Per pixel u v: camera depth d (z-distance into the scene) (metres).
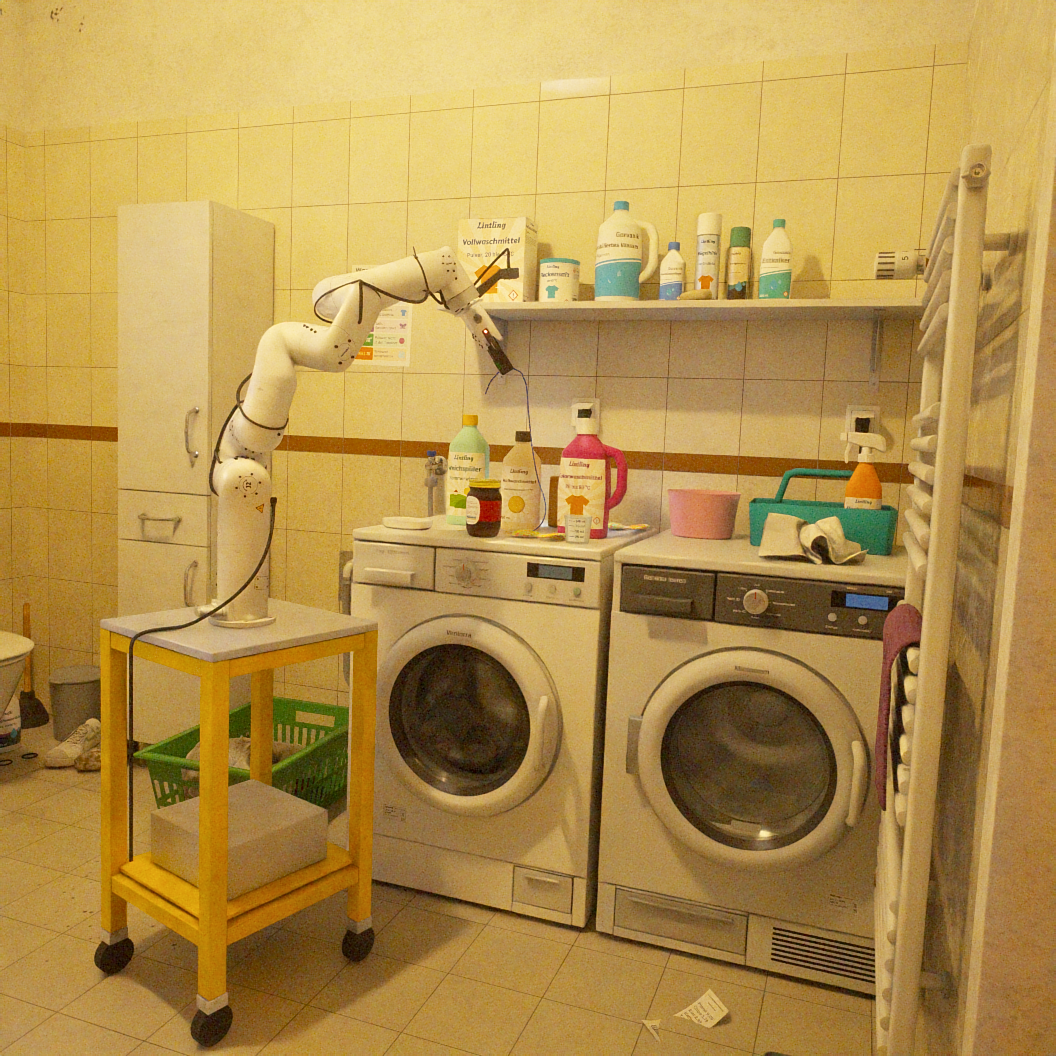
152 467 2.711
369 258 2.761
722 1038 1.684
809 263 2.333
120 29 3.020
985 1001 0.991
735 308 2.191
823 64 2.286
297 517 2.918
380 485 2.807
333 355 1.731
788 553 1.912
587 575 1.941
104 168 3.076
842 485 2.346
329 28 2.757
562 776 2.000
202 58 2.919
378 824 2.170
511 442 2.649
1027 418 0.951
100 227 3.100
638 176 2.465
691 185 2.419
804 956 1.850
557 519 2.169
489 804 2.013
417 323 2.723
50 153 3.150
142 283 2.673
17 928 1.949
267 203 2.868
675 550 1.970
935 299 1.234
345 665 2.832
